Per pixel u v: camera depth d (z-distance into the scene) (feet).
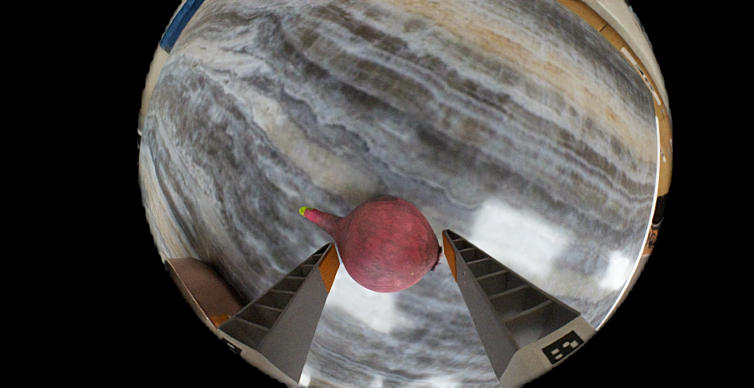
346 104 0.714
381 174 0.665
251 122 0.708
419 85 0.725
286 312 0.212
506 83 0.727
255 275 0.588
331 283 0.399
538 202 0.638
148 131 0.731
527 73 0.738
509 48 0.762
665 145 1.161
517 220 0.628
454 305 0.573
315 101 0.719
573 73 0.744
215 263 0.585
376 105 0.712
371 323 0.561
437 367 0.506
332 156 0.678
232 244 0.610
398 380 0.487
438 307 0.573
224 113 0.721
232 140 0.695
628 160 0.657
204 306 0.299
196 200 0.642
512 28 0.786
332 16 0.804
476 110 0.705
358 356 0.522
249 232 0.623
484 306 0.217
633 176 0.640
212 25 0.867
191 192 0.648
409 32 0.775
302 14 0.816
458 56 0.750
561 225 0.618
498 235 0.620
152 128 0.732
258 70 0.757
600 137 0.682
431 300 0.579
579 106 0.710
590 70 0.751
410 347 0.536
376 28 0.782
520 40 0.772
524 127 0.692
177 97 0.760
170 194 0.641
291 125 0.702
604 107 0.711
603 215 0.614
